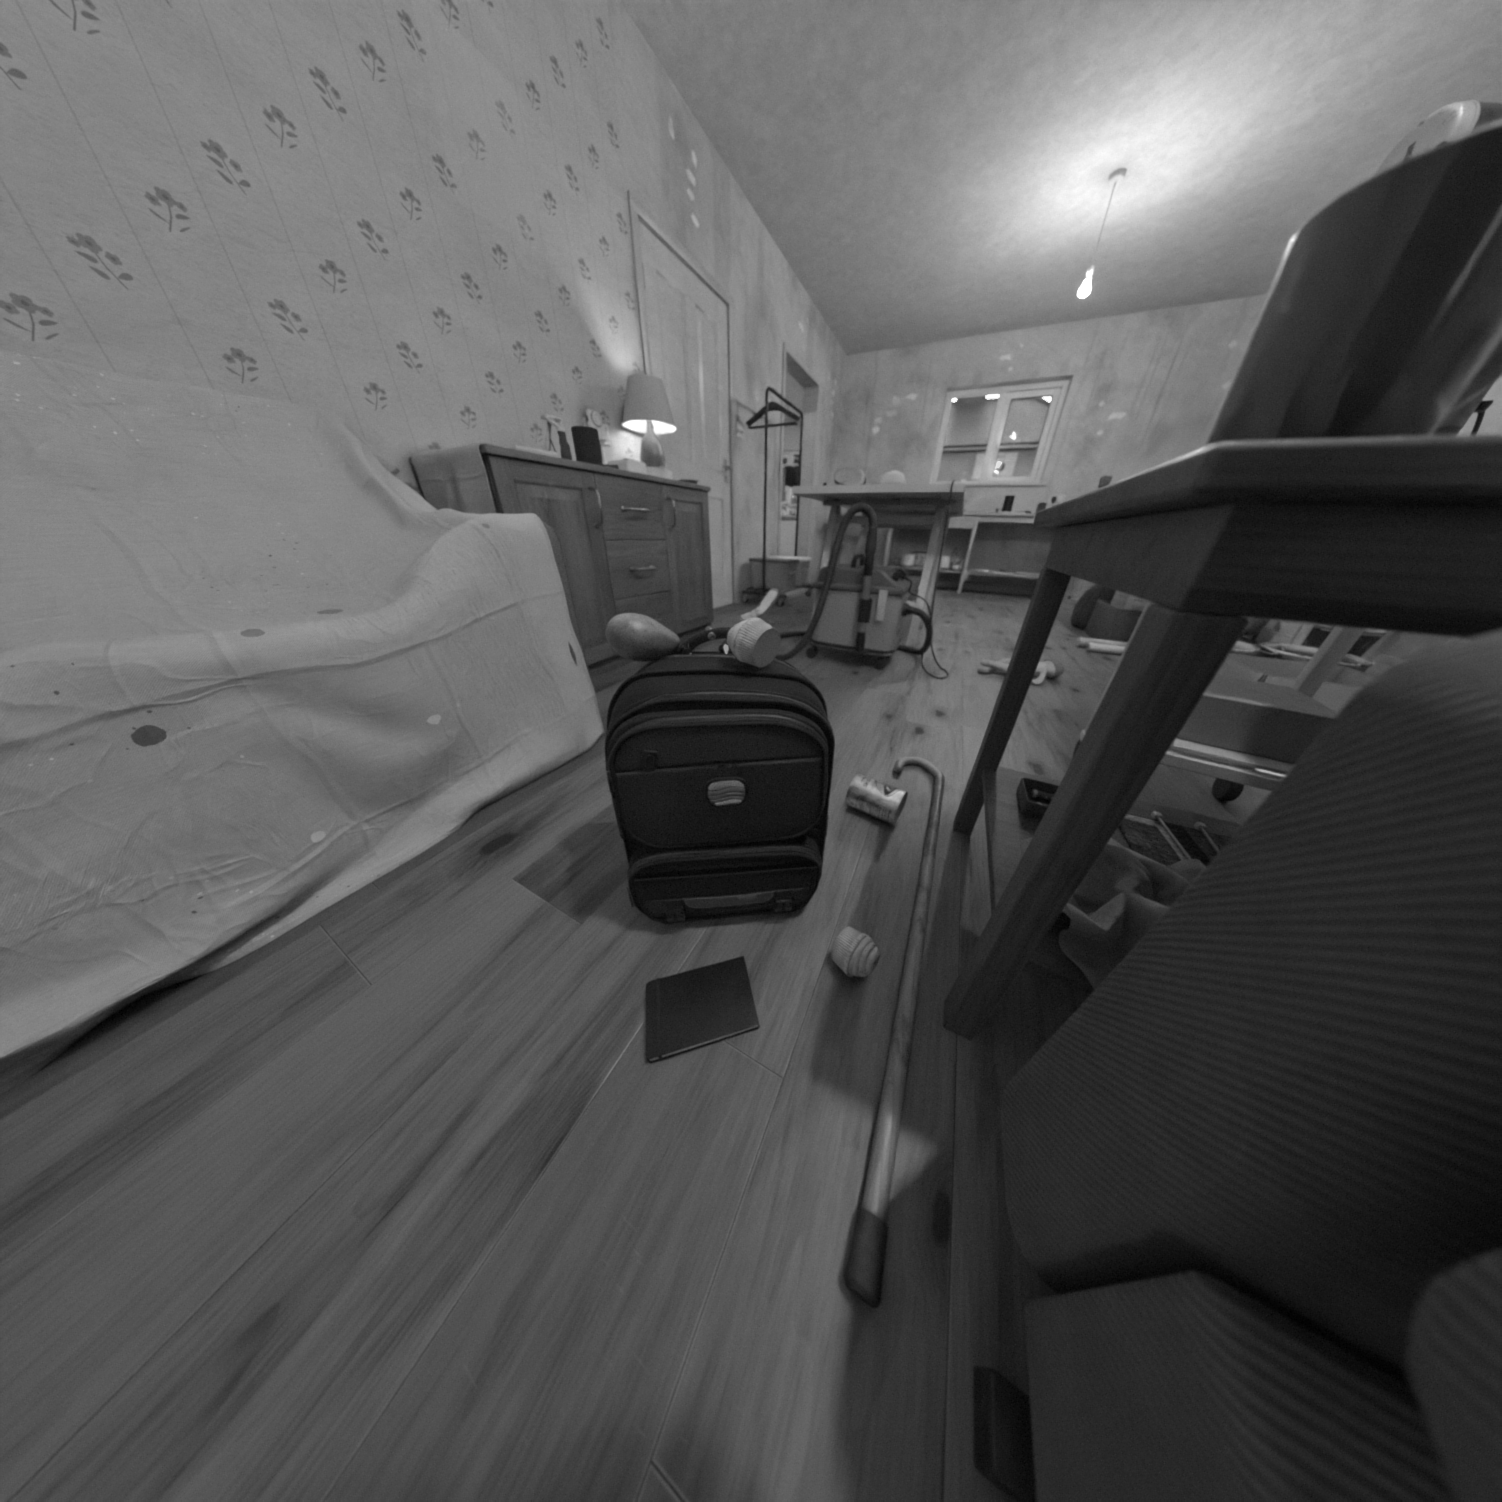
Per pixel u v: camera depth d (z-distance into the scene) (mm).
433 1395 244
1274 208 2073
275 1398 239
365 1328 265
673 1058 426
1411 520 157
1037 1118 247
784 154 1920
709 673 469
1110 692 255
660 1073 413
